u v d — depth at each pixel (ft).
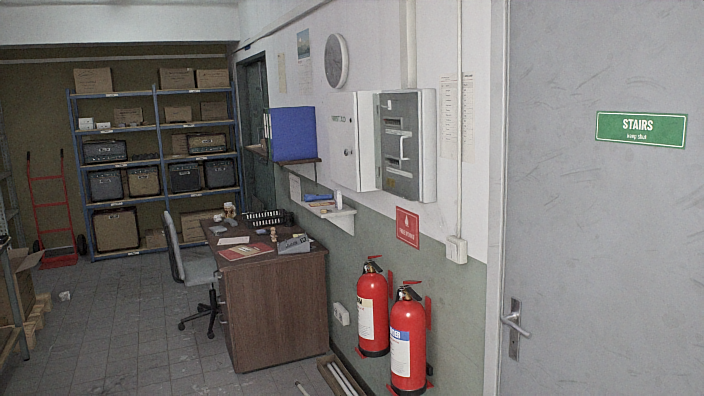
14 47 14.478
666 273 3.267
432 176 5.848
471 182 5.257
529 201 4.464
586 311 3.973
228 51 19.009
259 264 9.565
